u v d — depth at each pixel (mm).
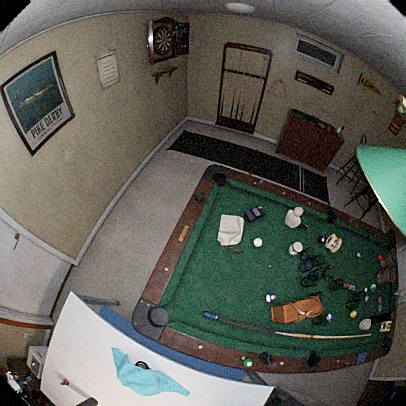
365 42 398
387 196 203
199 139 2855
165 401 448
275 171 2531
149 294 800
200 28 1622
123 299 1401
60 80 661
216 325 765
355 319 706
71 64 669
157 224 1915
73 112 948
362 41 421
